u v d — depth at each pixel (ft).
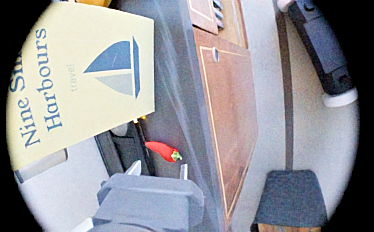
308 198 2.301
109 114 0.711
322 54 1.920
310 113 2.741
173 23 0.740
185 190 0.519
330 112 2.541
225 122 1.296
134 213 0.419
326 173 2.854
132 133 1.154
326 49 1.867
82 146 1.410
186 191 0.515
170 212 0.435
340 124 2.489
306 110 2.765
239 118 1.713
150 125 1.061
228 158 1.332
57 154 0.737
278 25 2.564
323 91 2.512
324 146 2.755
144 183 0.541
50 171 1.162
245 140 1.944
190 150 0.945
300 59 2.561
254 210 4.089
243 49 2.125
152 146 1.017
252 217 4.197
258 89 3.123
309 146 2.914
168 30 0.767
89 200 1.424
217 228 1.049
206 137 0.879
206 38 1.034
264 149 3.443
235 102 1.593
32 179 1.035
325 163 2.821
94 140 1.514
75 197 1.315
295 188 2.642
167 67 0.841
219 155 1.151
